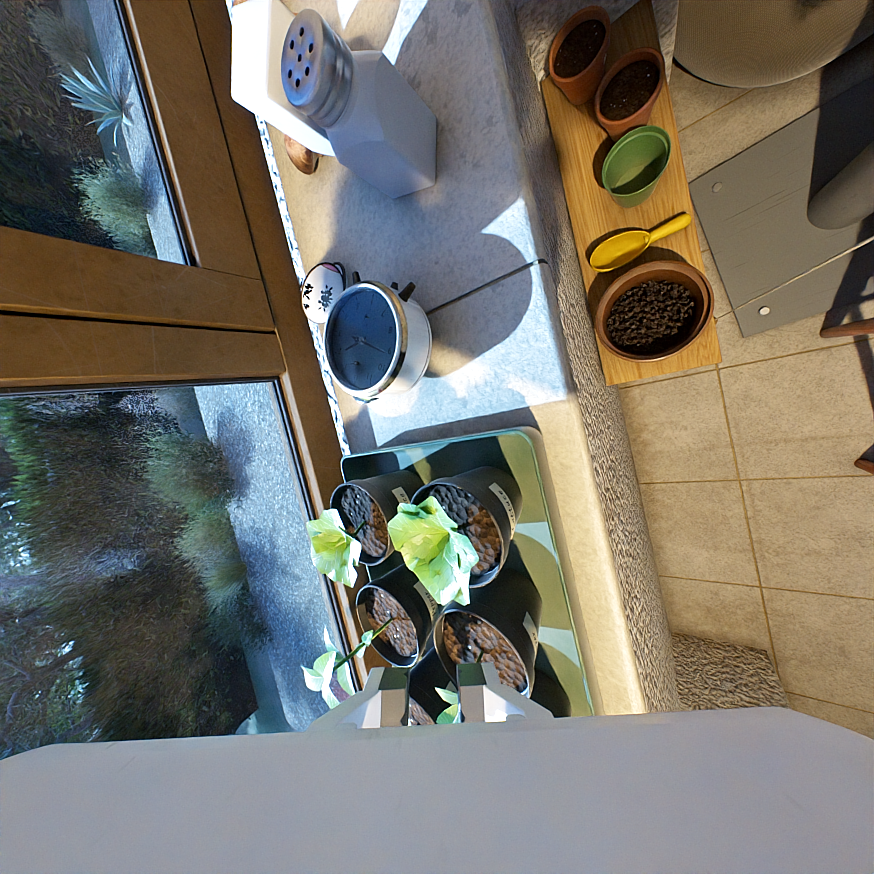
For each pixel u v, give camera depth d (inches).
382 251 10.43
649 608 23.72
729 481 33.83
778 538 32.40
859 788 2.09
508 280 8.21
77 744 2.68
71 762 2.45
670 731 2.62
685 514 36.64
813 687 32.88
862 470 28.37
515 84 14.98
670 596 39.05
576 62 18.93
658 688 19.66
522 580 9.05
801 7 21.37
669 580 38.80
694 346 20.21
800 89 26.62
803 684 33.30
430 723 9.44
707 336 19.76
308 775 2.29
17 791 2.21
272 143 12.68
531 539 8.98
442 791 2.14
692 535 36.61
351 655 8.48
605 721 2.78
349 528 10.28
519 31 19.28
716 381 33.00
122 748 2.60
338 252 11.62
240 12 6.80
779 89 27.26
